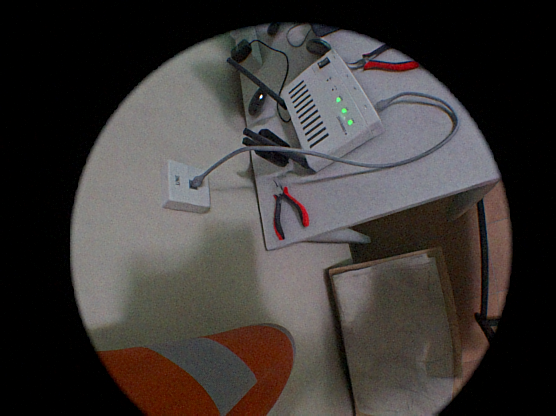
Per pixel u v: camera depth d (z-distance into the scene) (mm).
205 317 308
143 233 262
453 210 618
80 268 187
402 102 272
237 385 151
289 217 397
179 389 118
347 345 569
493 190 692
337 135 298
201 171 329
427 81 245
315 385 493
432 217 852
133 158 267
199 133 385
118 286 221
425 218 870
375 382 519
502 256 671
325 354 569
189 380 128
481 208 640
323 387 520
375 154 299
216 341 185
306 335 516
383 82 287
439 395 416
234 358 173
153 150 297
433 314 469
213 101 439
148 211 274
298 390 437
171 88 344
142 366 124
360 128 276
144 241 260
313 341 536
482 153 210
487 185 311
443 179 244
